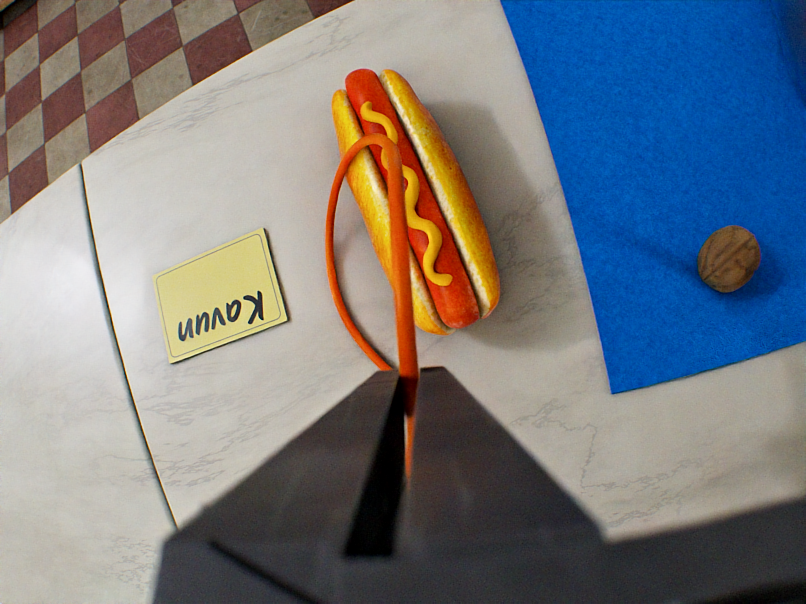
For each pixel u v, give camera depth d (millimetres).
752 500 234
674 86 276
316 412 291
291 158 320
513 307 279
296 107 325
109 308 331
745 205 257
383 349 289
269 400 297
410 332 129
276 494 58
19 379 341
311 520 51
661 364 255
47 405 331
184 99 346
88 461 317
